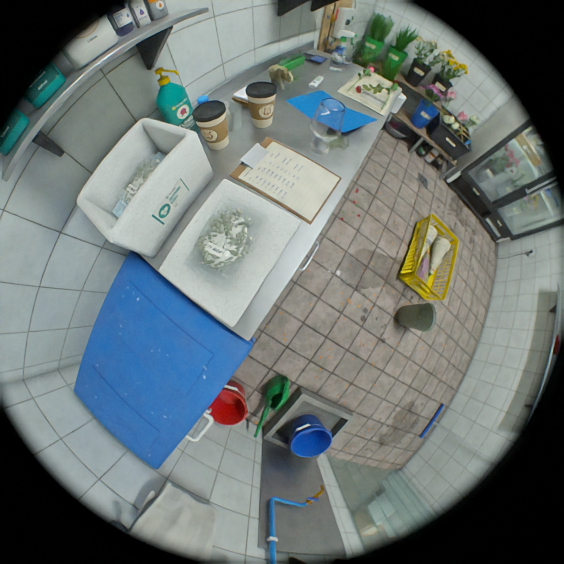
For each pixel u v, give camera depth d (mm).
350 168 519
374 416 1158
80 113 215
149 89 330
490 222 1292
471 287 1319
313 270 1340
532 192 586
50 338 402
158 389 466
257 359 1248
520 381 519
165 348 485
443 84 782
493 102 577
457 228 1413
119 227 306
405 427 1119
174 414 454
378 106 579
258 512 407
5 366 188
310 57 648
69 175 291
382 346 1254
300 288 1322
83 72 102
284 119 550
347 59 635
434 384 1181
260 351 1256
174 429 444
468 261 1360
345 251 1361
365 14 598
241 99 527
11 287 216
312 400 1080
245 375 1228
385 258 1356
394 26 630
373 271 1340
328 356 1250
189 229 454
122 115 324
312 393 1175
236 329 450
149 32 121
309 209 491
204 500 381
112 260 625
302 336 1273
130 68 234
